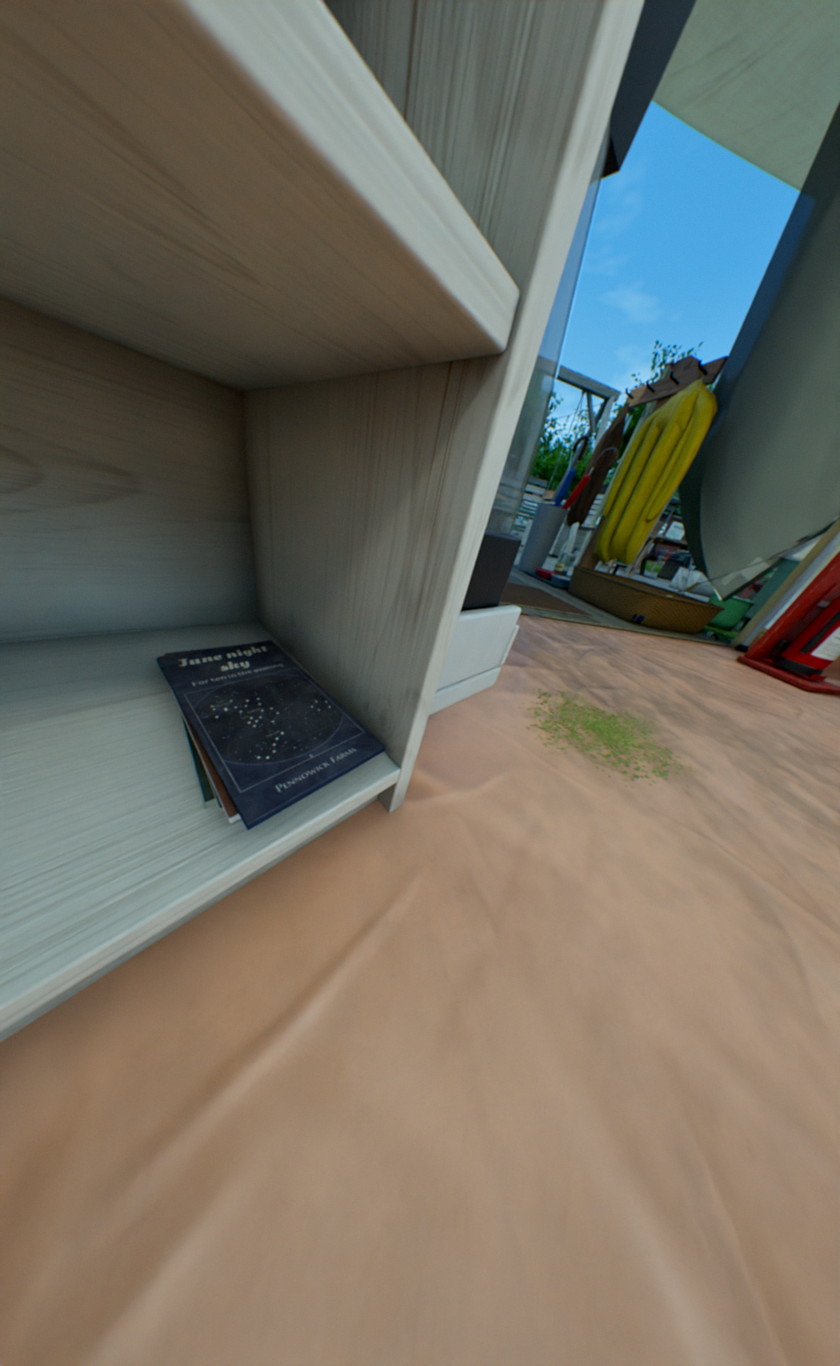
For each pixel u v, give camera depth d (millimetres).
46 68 60
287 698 257
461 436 141
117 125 67
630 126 148
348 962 186
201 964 172
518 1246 123
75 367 230
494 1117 149
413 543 179
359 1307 108
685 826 347
